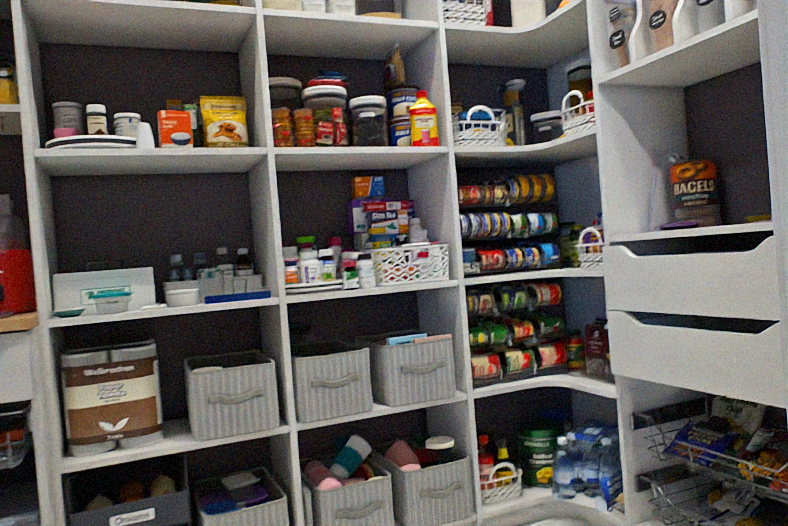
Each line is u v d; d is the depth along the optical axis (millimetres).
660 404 2012
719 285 1564
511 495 2231
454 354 2193
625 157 1978
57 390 1739
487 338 2212
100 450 1748
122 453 1734
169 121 1822
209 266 2151
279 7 1918
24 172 1945
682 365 1690
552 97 2683
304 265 1948
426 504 2049
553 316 2345
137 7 1770
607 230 1947
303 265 1950
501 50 2410
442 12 2117
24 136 1637
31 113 1683
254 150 1869
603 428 2299
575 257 2404
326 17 1964
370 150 2011
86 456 1732
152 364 1815
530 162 2543
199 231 2141
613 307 1919
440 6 2114
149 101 2088
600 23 1951
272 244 1918
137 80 2075
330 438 2302
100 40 1991
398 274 2049
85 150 1695
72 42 1990
